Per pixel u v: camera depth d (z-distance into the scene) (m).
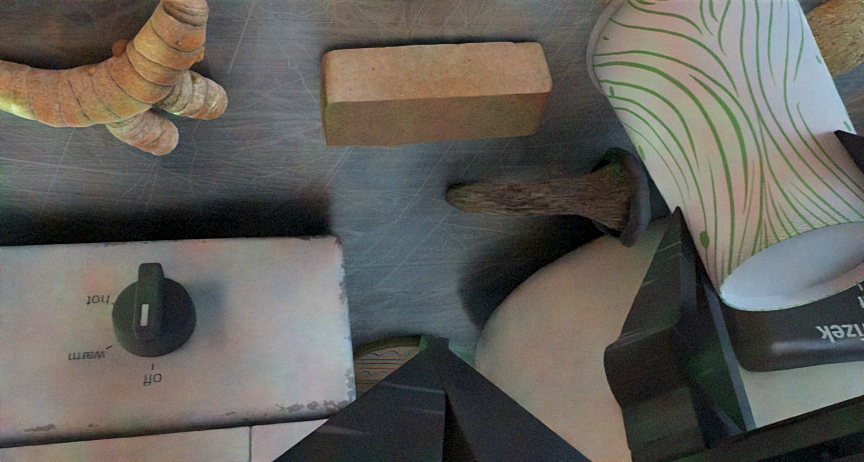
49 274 0.323
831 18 0.291
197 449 0.288
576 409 0.354
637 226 0.332
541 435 0.083
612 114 0.333
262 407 0.301
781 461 0.171
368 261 0.406
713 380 0.225
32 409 0.289
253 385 0.306
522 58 0.283
